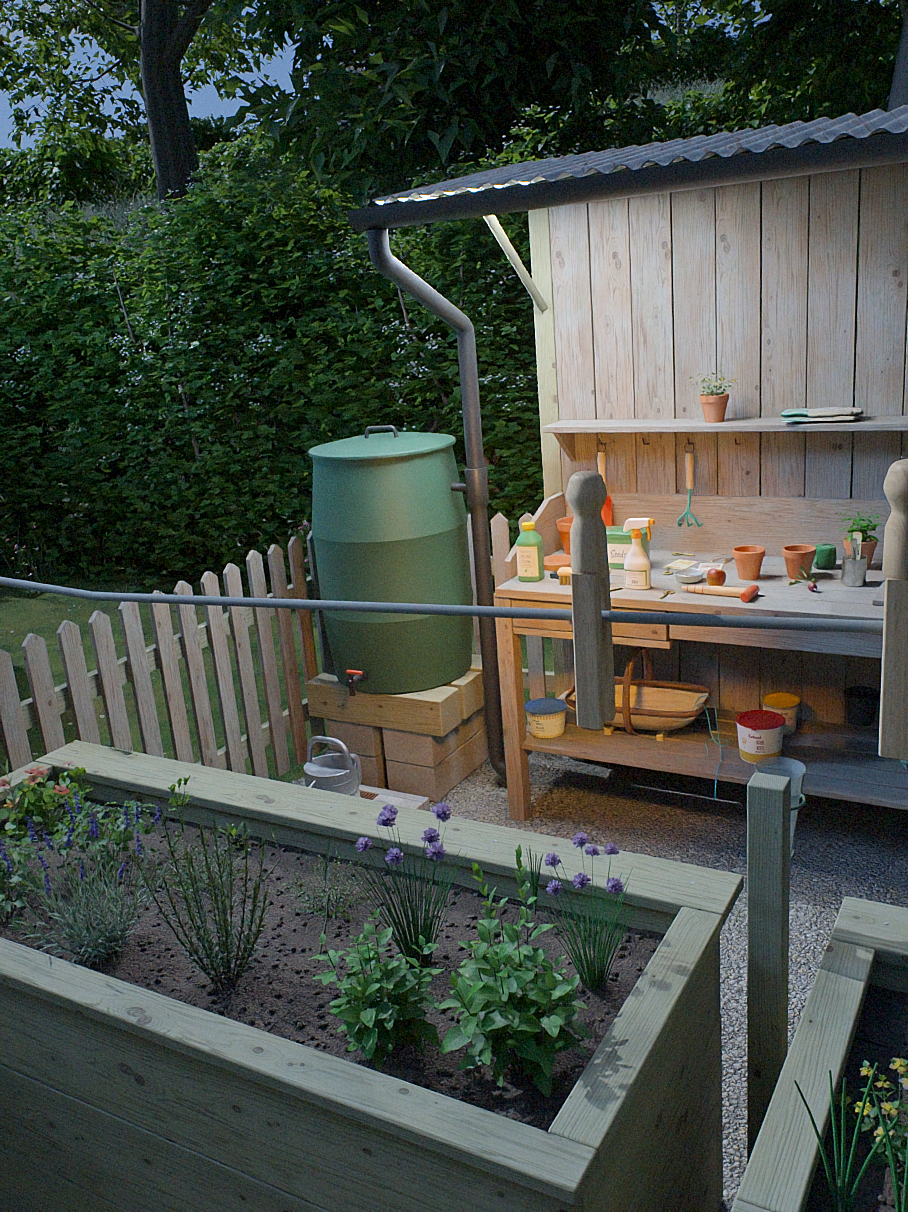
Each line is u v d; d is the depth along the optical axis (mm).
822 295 3268
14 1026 1946
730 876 1984
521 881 1928
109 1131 1884
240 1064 1601
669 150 2895
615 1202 1528
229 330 6451
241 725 4741
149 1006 1749
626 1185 1567
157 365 6609
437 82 7398
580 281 3640
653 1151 1674
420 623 3716
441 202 2817
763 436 3484
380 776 4004
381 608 488
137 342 6897
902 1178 1402
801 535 3481
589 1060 1658
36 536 7829
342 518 3643
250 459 6517
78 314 7123
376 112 7869
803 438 3423
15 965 1892
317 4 8460
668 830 3550
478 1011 1592
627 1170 1565
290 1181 1655
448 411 6209
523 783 3653
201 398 6654
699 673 3841
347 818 2328
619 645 3971
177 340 6612
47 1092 1955
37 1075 1955
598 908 2019
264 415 6798
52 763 2751
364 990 1634
